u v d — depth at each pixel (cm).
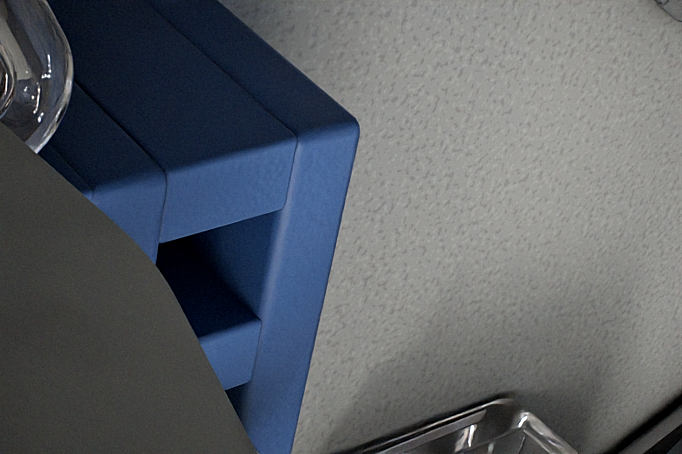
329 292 34.2
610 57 35.5
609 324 41.9
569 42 34.3
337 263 33.8
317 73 30.3
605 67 35.6
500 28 32.7
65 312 5.6
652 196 39.7
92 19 24.4
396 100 32.1
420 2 30.9
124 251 6.1
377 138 32.3
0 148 6.4
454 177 34.5
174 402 5.4
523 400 41.4
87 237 6.1
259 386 25.3
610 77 35.9
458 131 33.8
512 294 38.4
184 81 23.4
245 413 25.6
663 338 44.0
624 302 41.7
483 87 33.5
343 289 34.4
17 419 5.0
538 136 35.5
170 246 25.6
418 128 32.9
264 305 24.5
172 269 25.1
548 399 42.1
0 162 6.3
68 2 24.6
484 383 39.8
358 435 37.8
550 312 39.8
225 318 24.4
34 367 5.3
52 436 5.0
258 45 24.6
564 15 33.7
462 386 39.3
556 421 43.0
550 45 34.0
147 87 23.2
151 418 5.3
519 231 37.1
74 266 5.9
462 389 39.4
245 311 24.7
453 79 32.7
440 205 34.8
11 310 5.5
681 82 37.7
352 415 37.2
